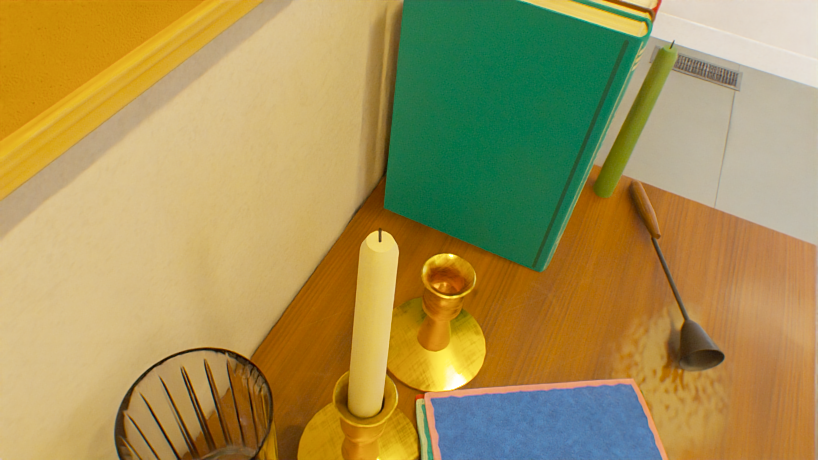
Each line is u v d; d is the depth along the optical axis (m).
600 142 0.462
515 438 0.463
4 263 0.236
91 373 0.314
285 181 0.440
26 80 0.199
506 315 0.545
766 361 0.539
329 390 0.483
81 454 0.334
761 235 0.640
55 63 0.207
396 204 0.603
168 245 0.334
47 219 0.247
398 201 0.599
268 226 0.442
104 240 0.284
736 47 2.360
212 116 0.326
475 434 0.462
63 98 0.215
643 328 0.550
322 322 0.523
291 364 0.495
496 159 0.510
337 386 0.378
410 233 0.597
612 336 0.541
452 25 0.443
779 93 2.289
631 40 0.395
